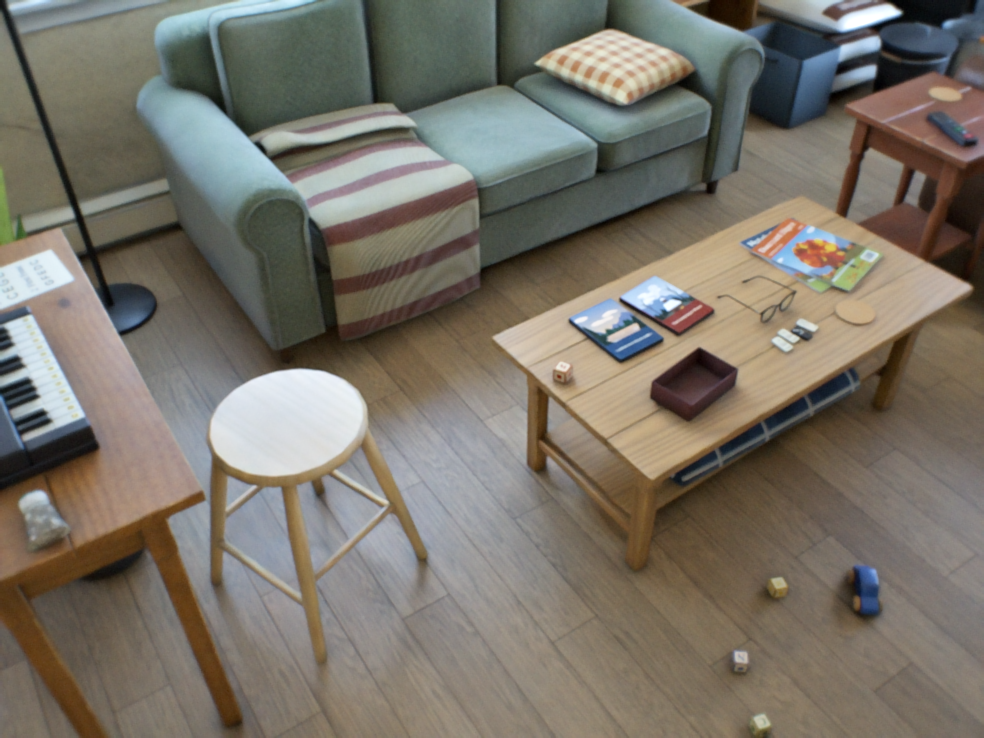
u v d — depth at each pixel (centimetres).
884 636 204.9
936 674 197.7
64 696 158.2
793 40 396.5
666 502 218.5
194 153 256.4
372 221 256.3
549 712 192.5
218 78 283.0
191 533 229.4
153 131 279.7
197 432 256.2
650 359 211.6
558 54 309.8
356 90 296.5
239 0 305.2
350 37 285.1
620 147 295.2
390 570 220.2
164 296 304.2
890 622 207.6
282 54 275.3
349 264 256.2
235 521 232.1
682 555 222.4
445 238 271.5
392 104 299.1
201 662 173.7
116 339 169.0
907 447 248.3
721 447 222.3
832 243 244.6
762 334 217.9
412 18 293.3
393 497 206.1
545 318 223.5
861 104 275.5
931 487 237.5
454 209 268.0
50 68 284.4
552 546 225.0
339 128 280.1
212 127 260.9
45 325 172.4
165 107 274.4
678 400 194.9
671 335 218.0
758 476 241.2
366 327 272.9
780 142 378.8
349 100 297.1
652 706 193.2
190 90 280.9
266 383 196.6
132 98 303.5
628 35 337.1
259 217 237.0
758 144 377.7
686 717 191.2
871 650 202.3
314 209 256.4
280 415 189.2
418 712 192.9
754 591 214.4
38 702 195.5
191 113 267.6
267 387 195.7
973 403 260.9
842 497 235.4
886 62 385.5
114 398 157.0
